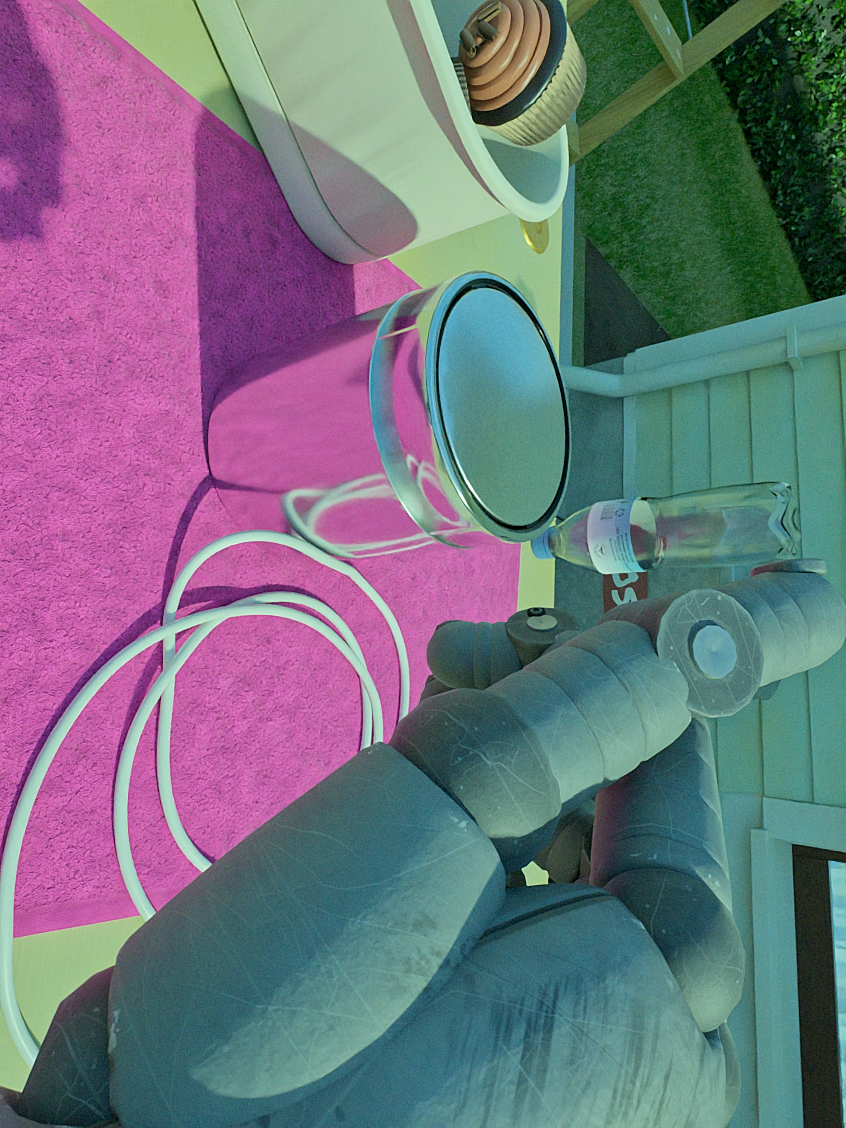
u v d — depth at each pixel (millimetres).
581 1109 62
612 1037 65
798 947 1842
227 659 354
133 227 331
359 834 71
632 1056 65
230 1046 59
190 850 324
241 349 376
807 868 1862
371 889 67
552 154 404
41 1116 61
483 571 545
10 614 276
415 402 266
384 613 445
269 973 62
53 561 290
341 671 416
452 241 554
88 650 299
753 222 4963
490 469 288
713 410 2123
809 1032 1794
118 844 299
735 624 92
